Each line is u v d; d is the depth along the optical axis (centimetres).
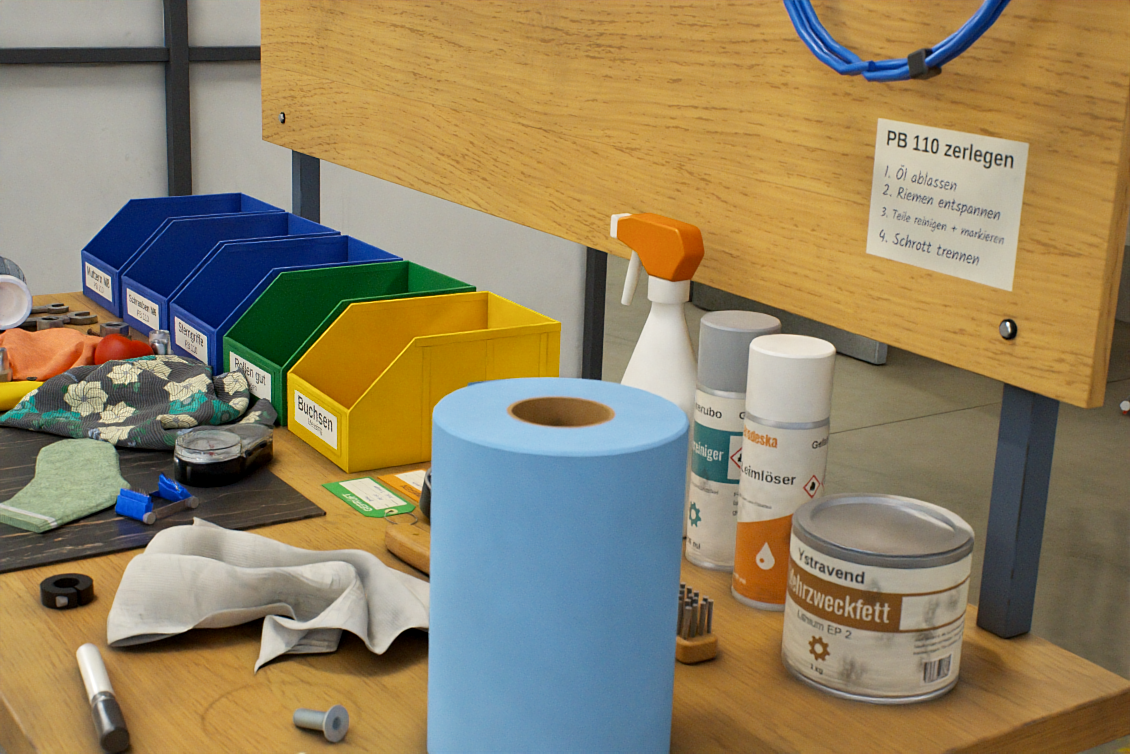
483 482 91.0
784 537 122.8
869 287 126.1
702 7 139.2
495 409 96.4
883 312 125.1
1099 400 110.3
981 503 404.2
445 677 96.4
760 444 121.7
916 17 118.6
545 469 89.3
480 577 92.6
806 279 132.1
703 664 115.1
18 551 129.5
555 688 93.0
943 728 107.1
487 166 172.9
